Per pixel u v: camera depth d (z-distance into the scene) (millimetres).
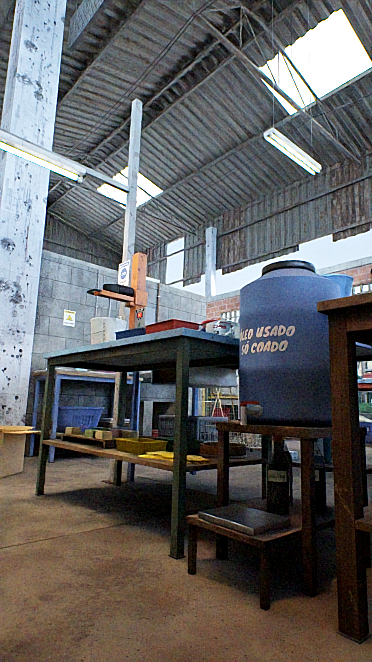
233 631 934
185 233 15478
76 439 2340
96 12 4173
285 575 1260
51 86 4426
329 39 8113
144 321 2461
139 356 2154
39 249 4124
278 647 877
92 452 1870
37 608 1010
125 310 2877
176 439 1451
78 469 3169
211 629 940
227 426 1424
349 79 8747
